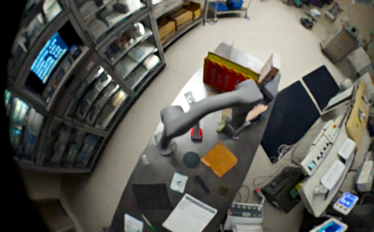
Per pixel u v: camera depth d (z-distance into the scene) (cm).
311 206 69.0
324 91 238.3
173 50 195.6
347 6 282.4
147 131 139.5
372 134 234.5
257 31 264.6
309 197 72.4
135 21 81.0
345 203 56.5
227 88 79.6
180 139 68.1
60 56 31.4
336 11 342.2
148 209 45.3
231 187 62.6
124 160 116.2
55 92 29.3
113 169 105.9
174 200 52.8
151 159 59.5
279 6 384.8
